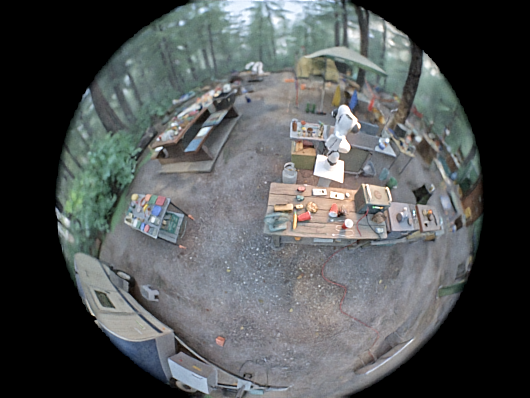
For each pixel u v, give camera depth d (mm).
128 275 1488
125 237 2075
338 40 4649
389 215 1135
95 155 1584
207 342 1117
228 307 1484
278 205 1238
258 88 5618
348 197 1312
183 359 549
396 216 1105
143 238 2065
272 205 1342
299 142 2091
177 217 1885
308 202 1326
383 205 997
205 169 2671
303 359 921
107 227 2128
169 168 2878
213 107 3031
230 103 3095
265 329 1292
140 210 1521
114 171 2271
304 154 2207
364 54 2463
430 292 804
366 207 1073
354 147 1756
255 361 949
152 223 1304
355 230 1134
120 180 2640
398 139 1963
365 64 1759
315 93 4869
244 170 2666
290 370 795
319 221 1218
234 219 2171
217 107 3045
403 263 1428
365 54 2432
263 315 1414
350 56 1897
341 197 1308
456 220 1157
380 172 2409
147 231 1197
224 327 1305
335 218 1217
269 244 1933
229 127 3430
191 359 633
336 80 6054
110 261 1675
